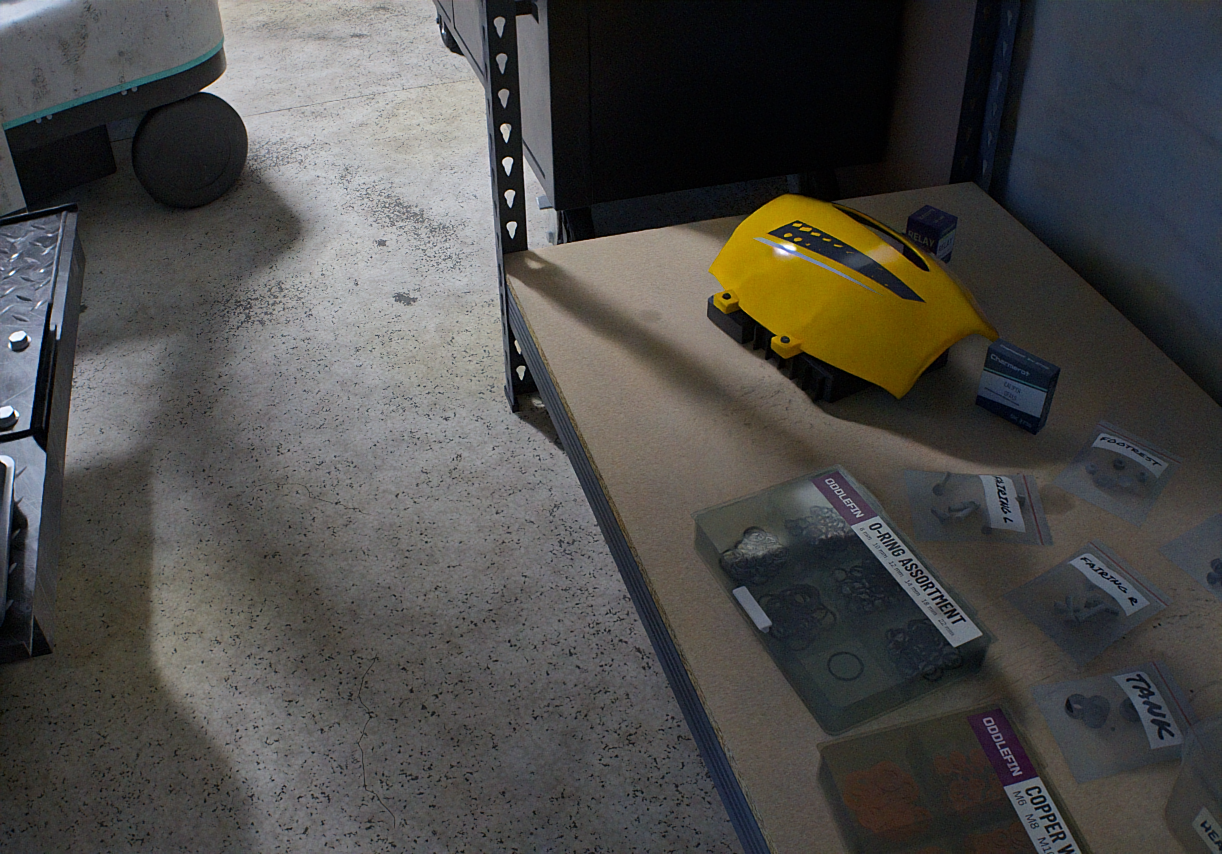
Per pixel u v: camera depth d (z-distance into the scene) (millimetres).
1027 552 894
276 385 1395
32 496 913
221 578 1148
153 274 1606
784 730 772
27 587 834
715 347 1113
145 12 1519
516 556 1169
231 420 1345
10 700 1024
